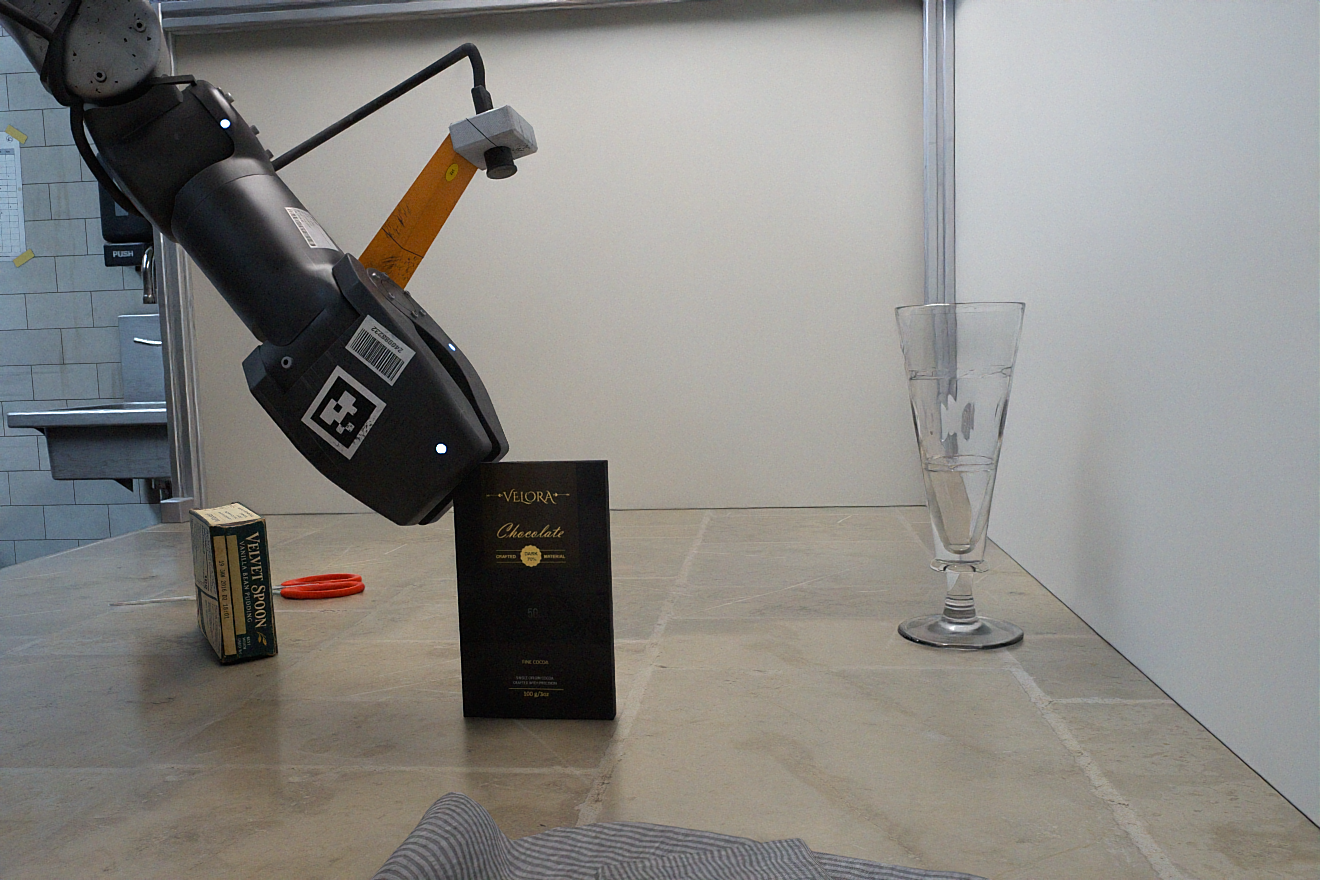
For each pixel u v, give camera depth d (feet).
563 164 4.043
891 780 1.494
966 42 3.537
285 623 2.498
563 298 4.094
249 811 1.454
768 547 3.275
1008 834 1.320
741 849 1.234
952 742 1.630
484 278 4.119
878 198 3.934
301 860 1.306
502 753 1.639
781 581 2.792
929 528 3.529
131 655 2.259
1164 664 1.826
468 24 4.029
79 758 1.670
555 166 4.047
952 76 3.771
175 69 4.146
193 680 2.067
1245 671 1.509
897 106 3.895
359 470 1.711
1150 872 1.216
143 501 7.768
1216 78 1.569
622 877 1.176
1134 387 1.952
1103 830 1.323
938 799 1.427
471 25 4.028
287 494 4.290
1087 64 2.202
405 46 4.063
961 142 3.665
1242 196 1.490
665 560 3.119
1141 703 1.779
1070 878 1.208
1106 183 2.092
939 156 3.823
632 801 1.450
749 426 4.067
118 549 3.584
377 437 1.702
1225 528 1.568
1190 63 1.665
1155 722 1.689
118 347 7.670
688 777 1.526
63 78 1.773
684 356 4.067
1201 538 1.657
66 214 7.608
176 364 4.205
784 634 2.273
